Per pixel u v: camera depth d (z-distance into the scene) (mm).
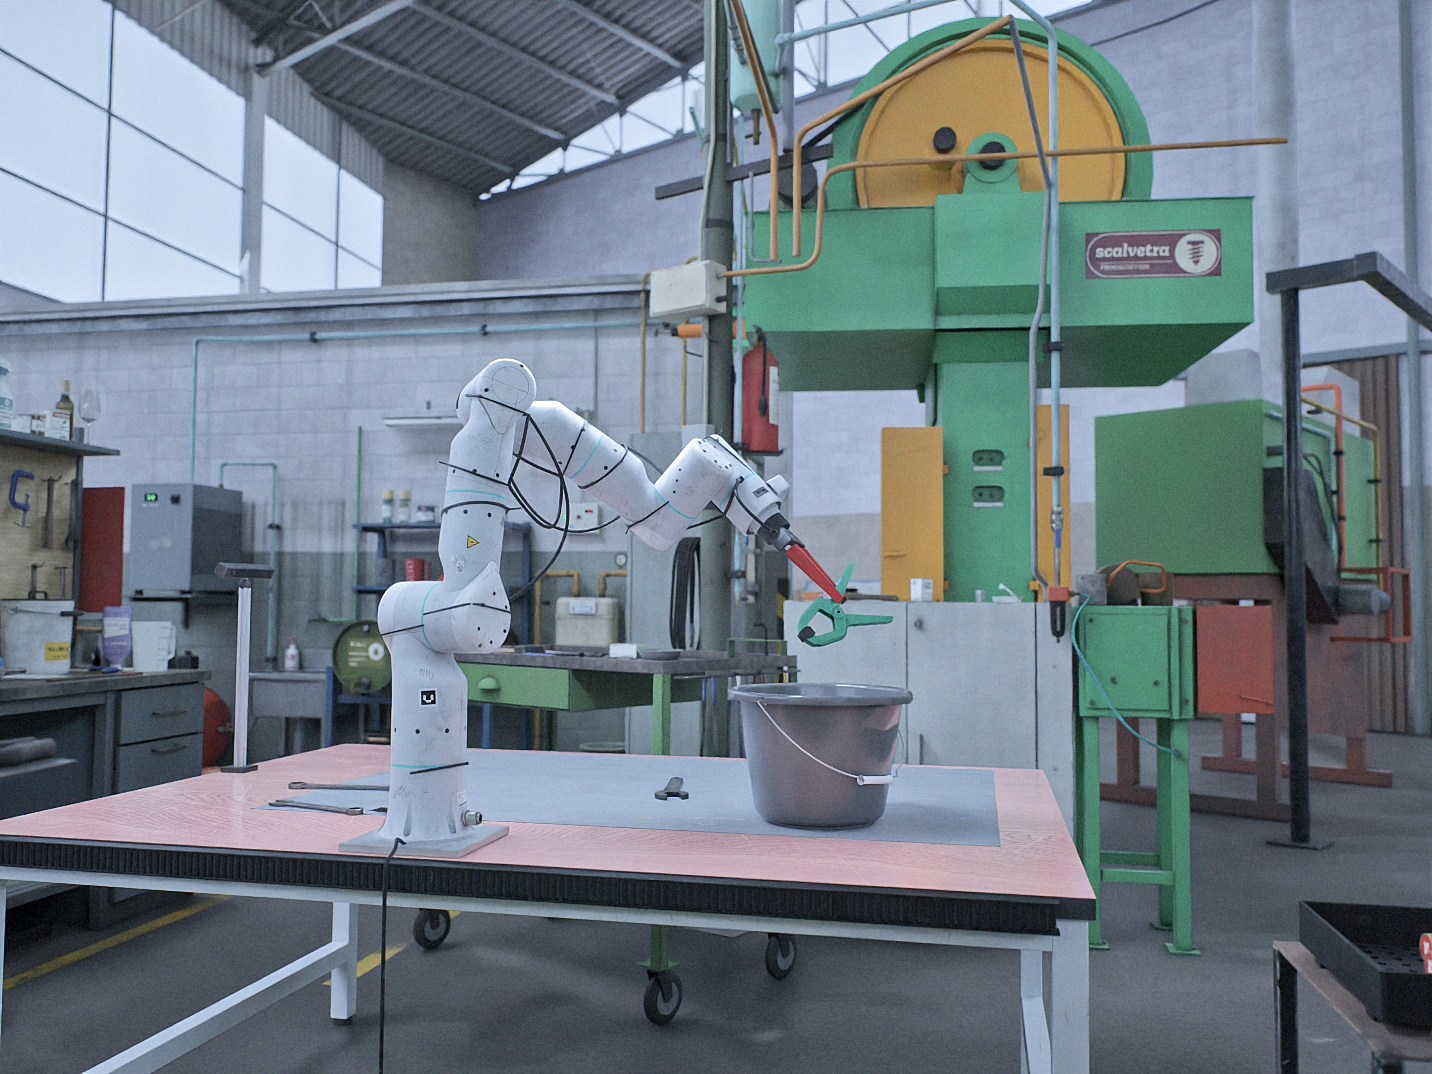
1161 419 6672
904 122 4946
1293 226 7981
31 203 11211
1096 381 5822
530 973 3666
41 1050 3015
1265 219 8044
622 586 6690
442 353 6991
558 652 4151
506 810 2274
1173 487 6609
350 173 17005
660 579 5071
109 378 7443
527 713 6716
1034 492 4026
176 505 6707
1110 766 8452
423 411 6806
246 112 14543
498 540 1973
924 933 1686
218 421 7270
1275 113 8028
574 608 6516
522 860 1841
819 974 3677
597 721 6677
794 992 3506
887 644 4159
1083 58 4805
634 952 3893
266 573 2846
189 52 13532
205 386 7301
